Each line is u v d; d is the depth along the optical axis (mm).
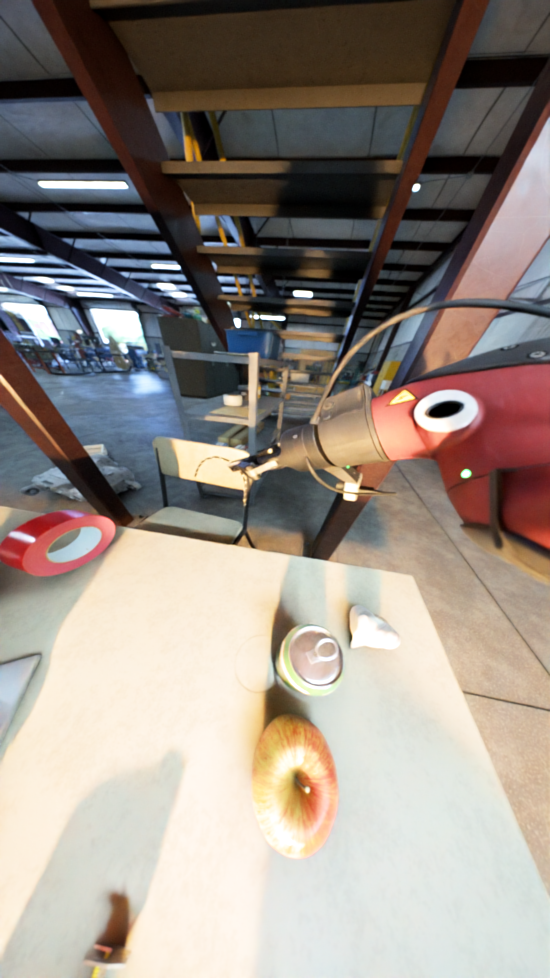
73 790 182
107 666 255
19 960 131
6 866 154
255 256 1227
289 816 152
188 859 161
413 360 438
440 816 184
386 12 555
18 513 471
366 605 346
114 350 9977
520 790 554
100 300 14594
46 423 764
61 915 142
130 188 5417
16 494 1470
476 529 105
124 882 152
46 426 766
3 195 6062
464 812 187
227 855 163
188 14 586
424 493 1917
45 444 813
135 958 133
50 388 5089
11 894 146
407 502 1761
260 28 600
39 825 168
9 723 210
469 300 118
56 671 248
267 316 7139
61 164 4920
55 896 147
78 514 346
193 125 3576
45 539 301
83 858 158
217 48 646
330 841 171
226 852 164
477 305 118
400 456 186
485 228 307
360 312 1294
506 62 2886
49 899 146
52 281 12296
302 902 151
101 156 4709
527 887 161
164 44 647
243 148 4264
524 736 640
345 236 6430
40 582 339
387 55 630
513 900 157
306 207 1029
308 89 719
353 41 609
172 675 252
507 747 618
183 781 190
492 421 117
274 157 4404
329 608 337
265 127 3868
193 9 577
